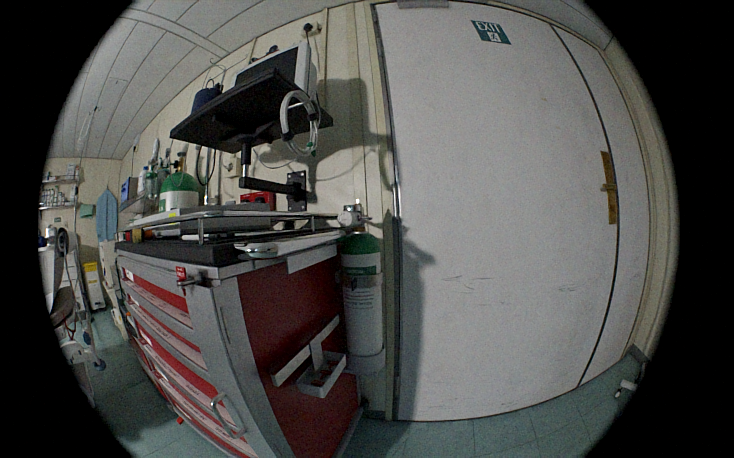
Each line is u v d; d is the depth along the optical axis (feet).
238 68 2.987
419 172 2.275
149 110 3.697
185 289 0.695
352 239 1.821
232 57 3.059
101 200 4.556
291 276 1.313
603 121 1.345
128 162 5.131
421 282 2.323
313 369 1.281
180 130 1.415
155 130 4.102
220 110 1.330
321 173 2.572
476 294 2.154
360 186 2.430
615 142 1.290
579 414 0.881
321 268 1.712
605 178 1.484
